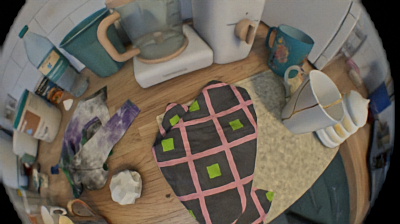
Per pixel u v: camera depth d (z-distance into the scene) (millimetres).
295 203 474
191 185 156
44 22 107
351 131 94
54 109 233
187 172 161
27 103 124
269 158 175
